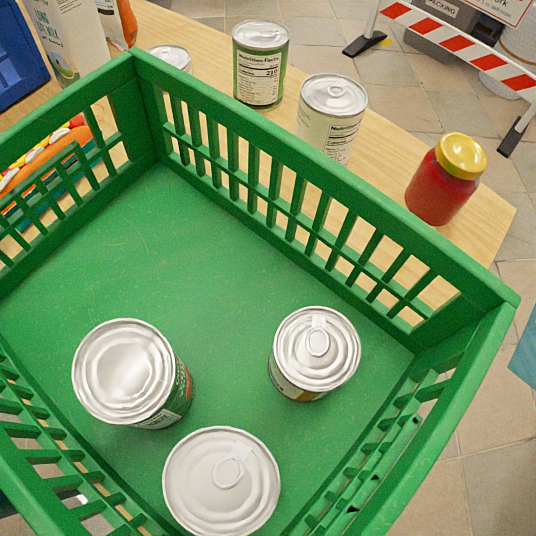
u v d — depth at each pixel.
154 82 0.336
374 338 0.382
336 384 0.283
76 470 0.245
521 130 1.606
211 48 0.594
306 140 0.428
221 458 0.229
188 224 0.427
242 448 0.234
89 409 0.235
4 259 0.350
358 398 0.354
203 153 0.378
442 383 0.245
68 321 0.370
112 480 0.286
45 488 0.184
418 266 0.432
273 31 0.449
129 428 0.330
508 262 1.354
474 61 1.545
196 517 0.213
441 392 0.245
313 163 0.275
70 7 0.389
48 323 0.367
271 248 0.420
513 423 1.086
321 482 0.319
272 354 0.307
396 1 1.590
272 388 0.355
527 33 1.492
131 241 0.414
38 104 0.524
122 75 0.331
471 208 0.475
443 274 0.262
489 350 0.216
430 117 1.679
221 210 0.438
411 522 0.952
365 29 1.828
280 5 2.069
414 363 0.354
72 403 0.335
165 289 0.392
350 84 0.409
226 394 0.350
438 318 0.303
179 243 0.416
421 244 0.257
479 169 0.368
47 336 0.361
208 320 0.381
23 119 0.281
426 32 1.609
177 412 0.297
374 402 0.353
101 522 0.909
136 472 0.313
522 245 1.394
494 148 1.628
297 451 0.330
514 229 1.426
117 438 0.325
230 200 0.414
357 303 0.383
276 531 0.297
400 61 1.873
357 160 0.496
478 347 0.222
